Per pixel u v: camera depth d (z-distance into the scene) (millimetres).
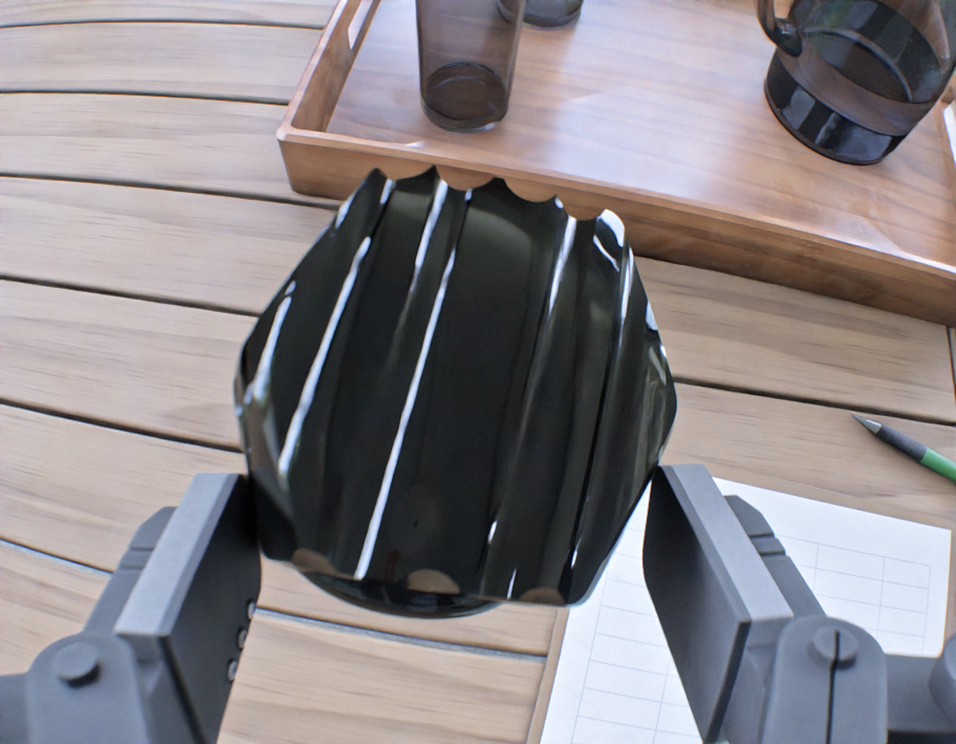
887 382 407
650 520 110
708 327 413
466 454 78
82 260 404
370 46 473
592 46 487
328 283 83
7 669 308
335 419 77
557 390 83
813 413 395
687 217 384
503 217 88
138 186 433
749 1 526
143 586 77
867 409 403
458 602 166
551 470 80
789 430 390
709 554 85
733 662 76
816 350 412
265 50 478
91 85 460
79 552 337
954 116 510
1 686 64
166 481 356
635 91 472
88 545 339
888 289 403
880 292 408
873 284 402
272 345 85
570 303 87
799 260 398
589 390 84
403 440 77
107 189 425
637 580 349
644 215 390
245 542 103
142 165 433
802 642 69
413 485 76
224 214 422
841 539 363
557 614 342
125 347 383
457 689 327
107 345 383
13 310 387
